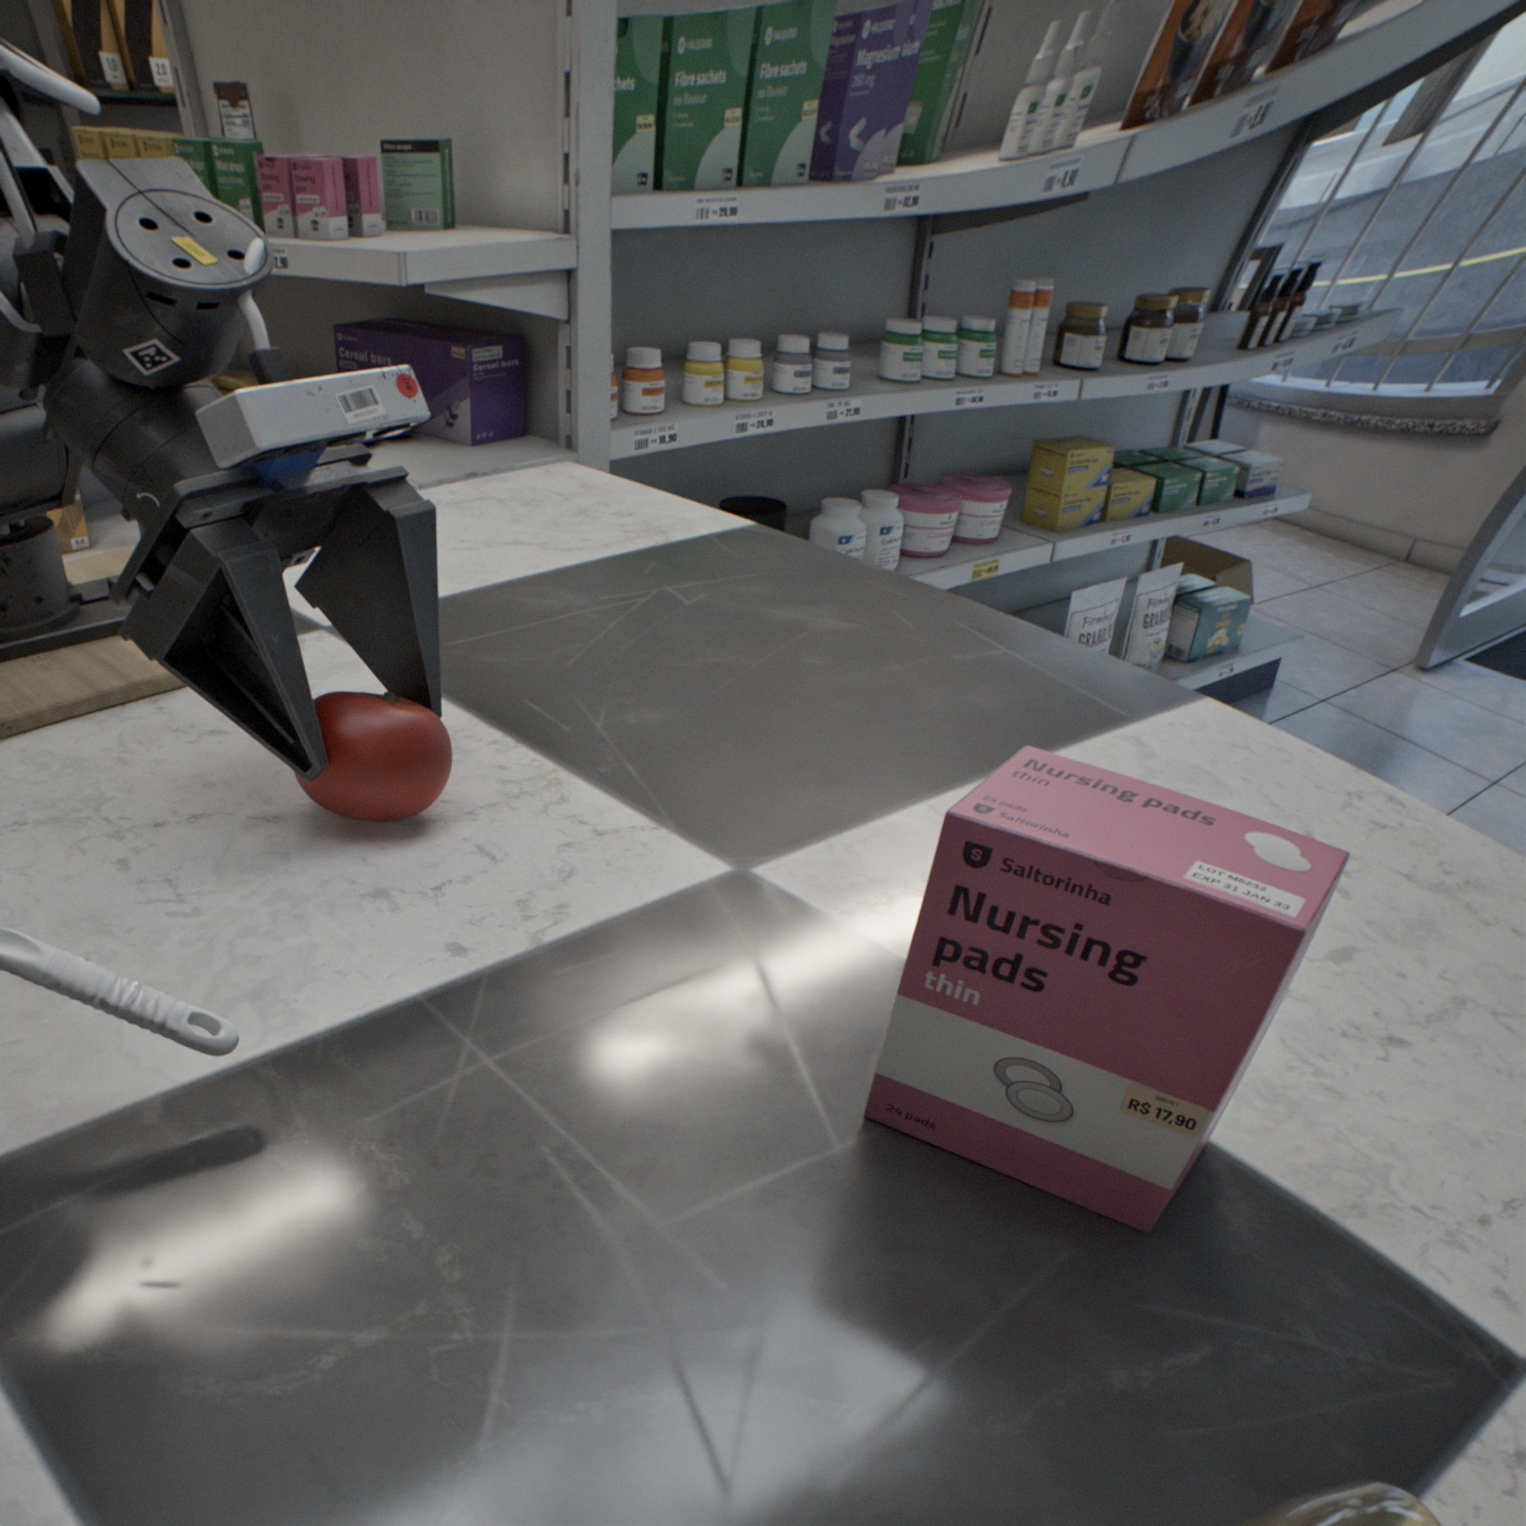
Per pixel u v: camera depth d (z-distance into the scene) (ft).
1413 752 7.685
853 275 5.416
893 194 4.228
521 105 3.365
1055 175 4.618
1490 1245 1.200
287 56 4.017
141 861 1.751
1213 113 4.954
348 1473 1.054
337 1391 1.113
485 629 2.304
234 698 1.665
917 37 4.239
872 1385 1.107
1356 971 1.529
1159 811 1.064
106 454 1.572
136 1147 1.341
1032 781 1.101
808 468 6.128
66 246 1.387
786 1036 1.453
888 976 1.530
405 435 4.134
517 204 3.575
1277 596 9.706
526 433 4.204
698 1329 1.154
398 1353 1.141
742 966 1.551
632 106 3.602
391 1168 1.311
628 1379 1.116
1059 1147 1.222
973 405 5.084
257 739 1.671
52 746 2.010
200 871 1.730
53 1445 1.079
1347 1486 1.016
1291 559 10.515
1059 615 7.869
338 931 1.622
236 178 3.676
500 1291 1.190
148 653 1.629
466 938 1.606
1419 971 1.531
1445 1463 1.023
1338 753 7.592
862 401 4.738
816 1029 1.461
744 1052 1.434
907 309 5.734
